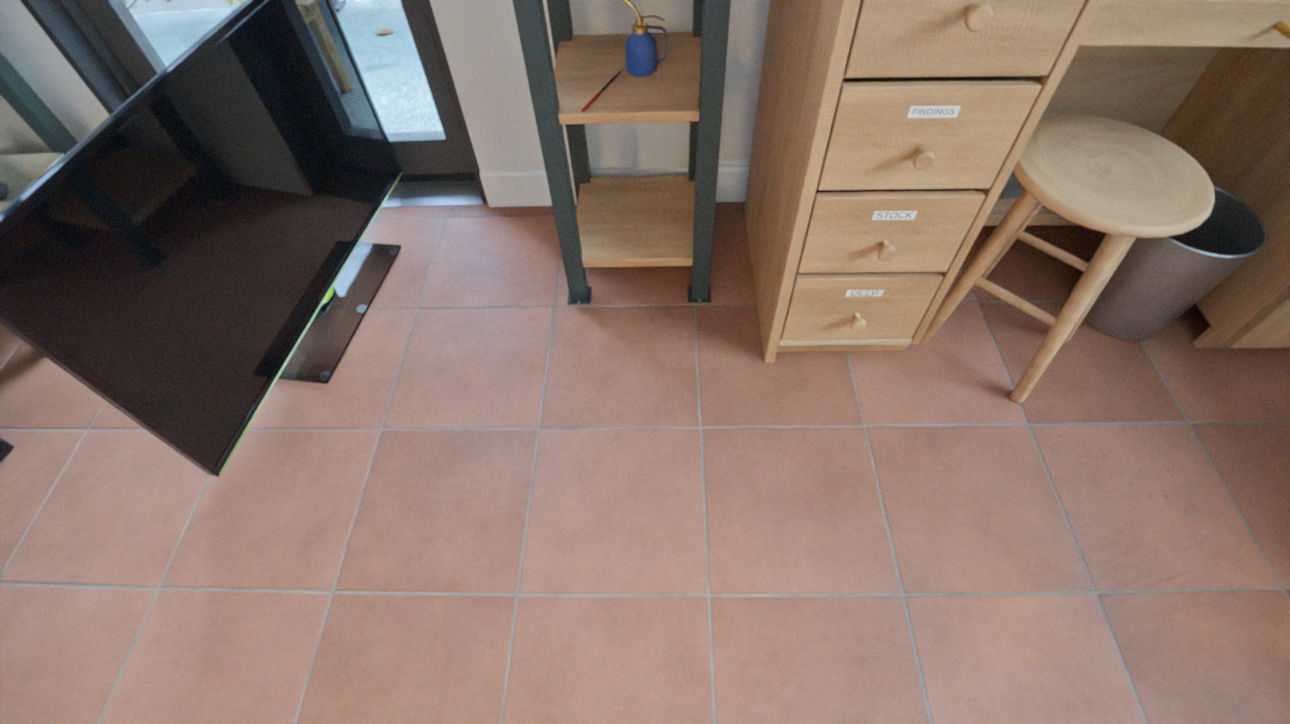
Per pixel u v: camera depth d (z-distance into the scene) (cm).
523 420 124.6
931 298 113.6
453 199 167.5
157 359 98.8
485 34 128.6
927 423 120.9
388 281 149.9
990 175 90.7
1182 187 92.2
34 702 95.3
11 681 97.3
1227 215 119.1
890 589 102.1
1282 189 109.3
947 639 97.1
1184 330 132.5
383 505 114.5
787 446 119.0
